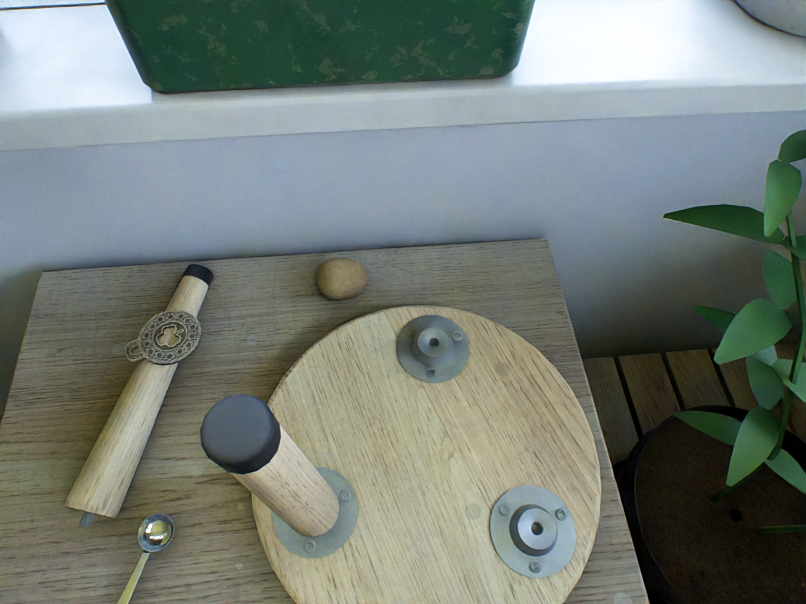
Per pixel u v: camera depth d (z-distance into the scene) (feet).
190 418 1.348
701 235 1.857
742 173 1.565
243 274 1.562
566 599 1.167
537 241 1.643
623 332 2.597
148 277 1.550
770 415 1.324
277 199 1.476
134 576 1.144
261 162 1.343
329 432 1.267
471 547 1.150
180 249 1.641
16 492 1.250
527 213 1.645
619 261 1.967
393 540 1.154
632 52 0.906
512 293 1.549
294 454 0.661
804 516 1.678
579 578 1.188
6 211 1.410
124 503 1.245
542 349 1.464
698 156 1.479
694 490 1.716
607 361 2.587
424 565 1.131
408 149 1.352
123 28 0.721
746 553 1.623
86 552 1.192
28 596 1.145
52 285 1.530
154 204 1.445
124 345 1.443
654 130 1.372
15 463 1.283
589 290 2.156
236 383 1.397
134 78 0.847
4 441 1.308
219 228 1.567
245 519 1.234
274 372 1.414
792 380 1.219
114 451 1.203
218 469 1.288
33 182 1.326
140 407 1.267
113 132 0.851
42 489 1.255
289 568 1.122
